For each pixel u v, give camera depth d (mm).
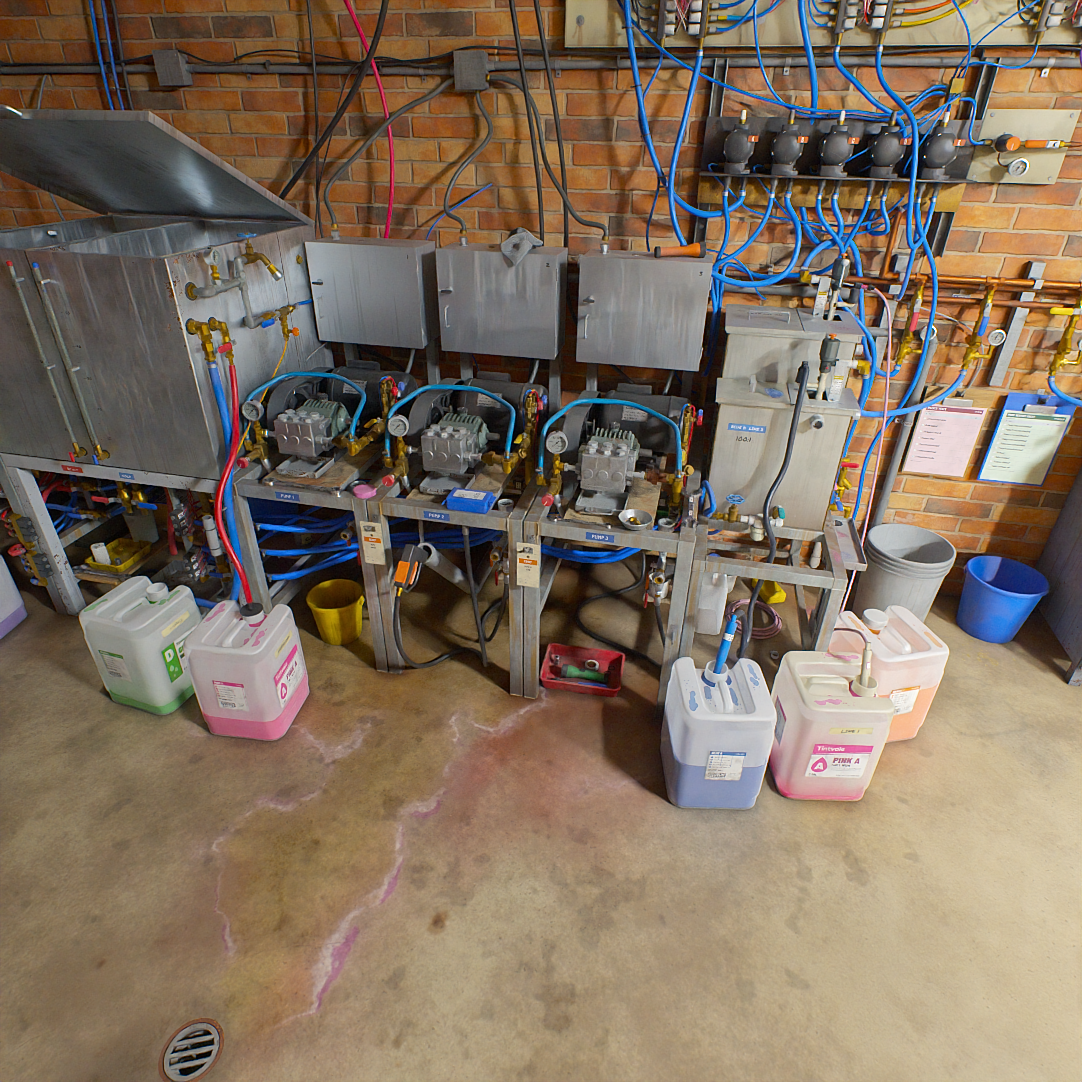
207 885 1827
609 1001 1599
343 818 2008
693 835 1975
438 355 2819
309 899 1798
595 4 2217
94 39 2667
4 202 3107
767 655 2651
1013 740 2299
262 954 1678
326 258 2527
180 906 1778
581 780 2135
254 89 2625
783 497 2325
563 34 2314
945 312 2467
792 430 2148
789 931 1743
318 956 1676
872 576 2695
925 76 2154
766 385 2295
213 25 2546
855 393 2677
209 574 2575
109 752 2204
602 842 1952
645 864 1896
